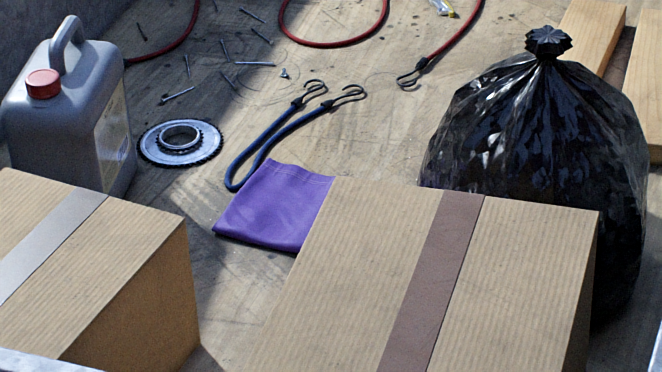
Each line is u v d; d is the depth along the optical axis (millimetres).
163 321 1754
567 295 1513
